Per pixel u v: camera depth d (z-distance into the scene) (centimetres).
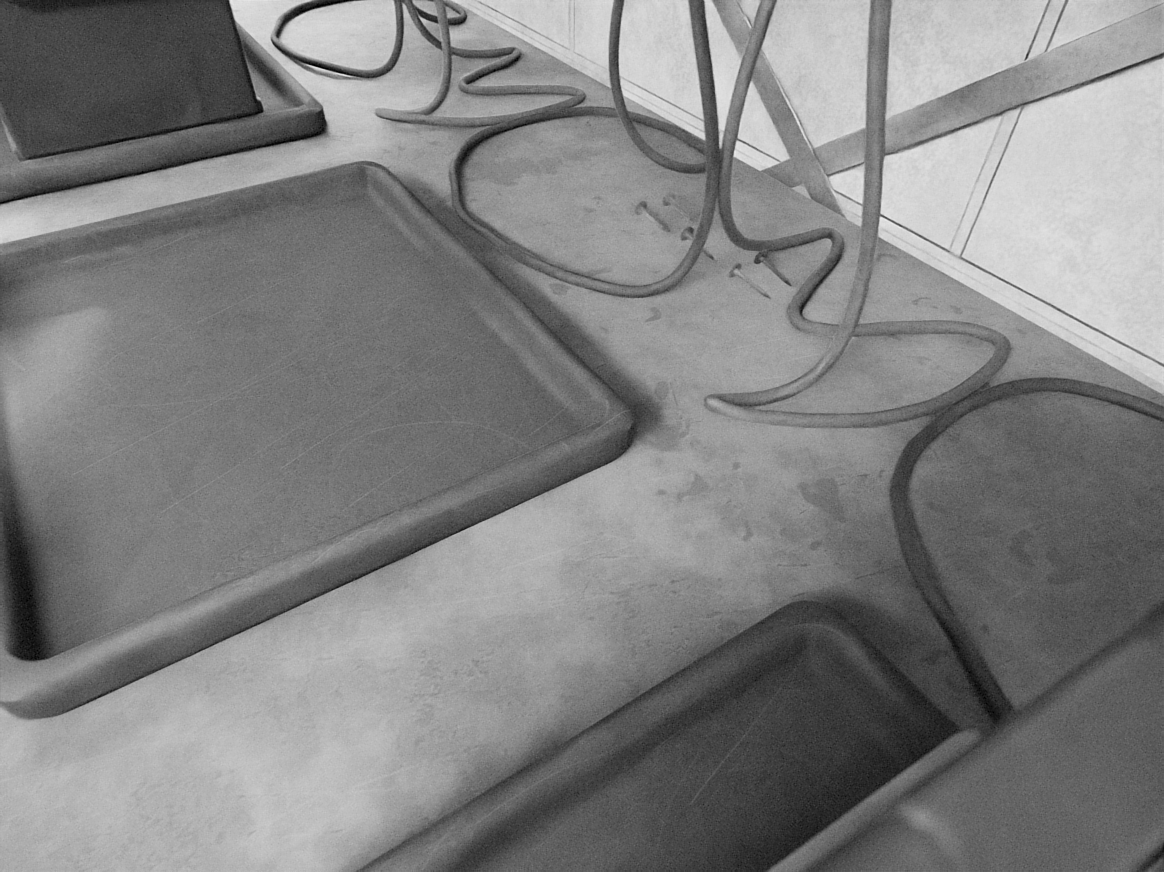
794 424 34.4
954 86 42.1
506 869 21.3
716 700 24.3
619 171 54.5
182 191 51.3
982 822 6.5
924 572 28.5
